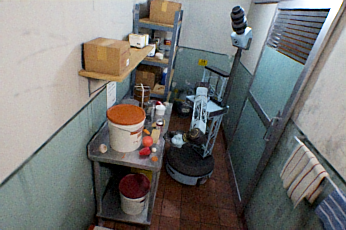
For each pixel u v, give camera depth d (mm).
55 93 894
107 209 1735
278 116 1611
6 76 627
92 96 1299
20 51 664
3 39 596
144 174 1868
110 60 1044
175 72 3682
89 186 1511
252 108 2221
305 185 1104
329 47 1227
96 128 1463
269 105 1825
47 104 851
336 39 1182
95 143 1397
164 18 1995
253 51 2585
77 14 961
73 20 936
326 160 1101
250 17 2956
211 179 2517
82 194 1399
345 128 1017
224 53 3456
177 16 1868
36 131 809
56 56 857
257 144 1938
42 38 755
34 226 904
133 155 1403
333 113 1109
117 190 1922
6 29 601
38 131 822
